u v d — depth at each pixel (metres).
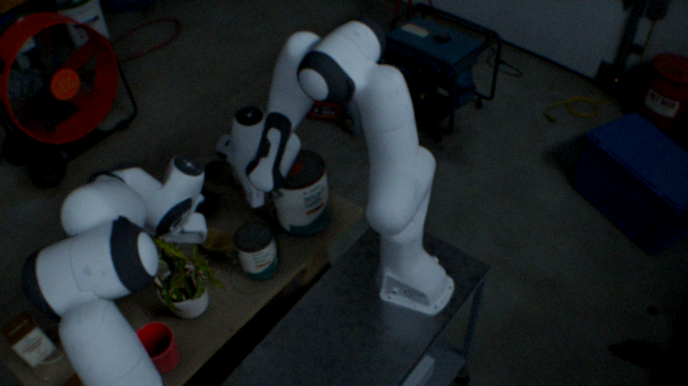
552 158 2.888
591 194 2.714
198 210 1.599
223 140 1.411
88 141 2.854
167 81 3.197
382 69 1.017
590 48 3.117
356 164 2.816
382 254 1.432
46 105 2.588
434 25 2.743
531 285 2.457
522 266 2.509
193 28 3.528
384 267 1.458
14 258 2.482
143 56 3.355
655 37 2.871
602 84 3.250
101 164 2.812
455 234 2.592
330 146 2.883
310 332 1.467
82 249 0.748
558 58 3.303
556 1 3.023
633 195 2.479
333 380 1.399
